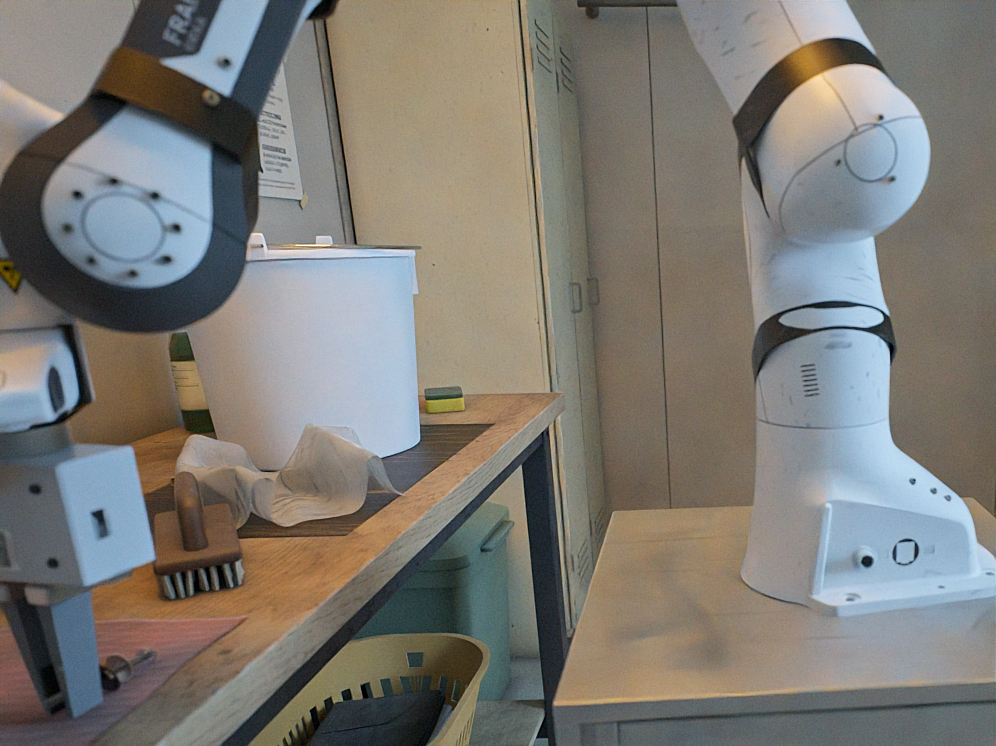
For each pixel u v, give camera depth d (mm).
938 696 557
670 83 2708
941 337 2956
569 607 2427
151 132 405
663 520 887
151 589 744
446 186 2094
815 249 678
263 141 1725
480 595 2000
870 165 534
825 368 641
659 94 2716
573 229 2515
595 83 2701
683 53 2686
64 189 388
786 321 645
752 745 558
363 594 788
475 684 1480
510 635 2424
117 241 398
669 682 560
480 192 2101
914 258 2881
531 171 2097
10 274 454
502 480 1373
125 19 1346
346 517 932
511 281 2161
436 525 980
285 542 858
